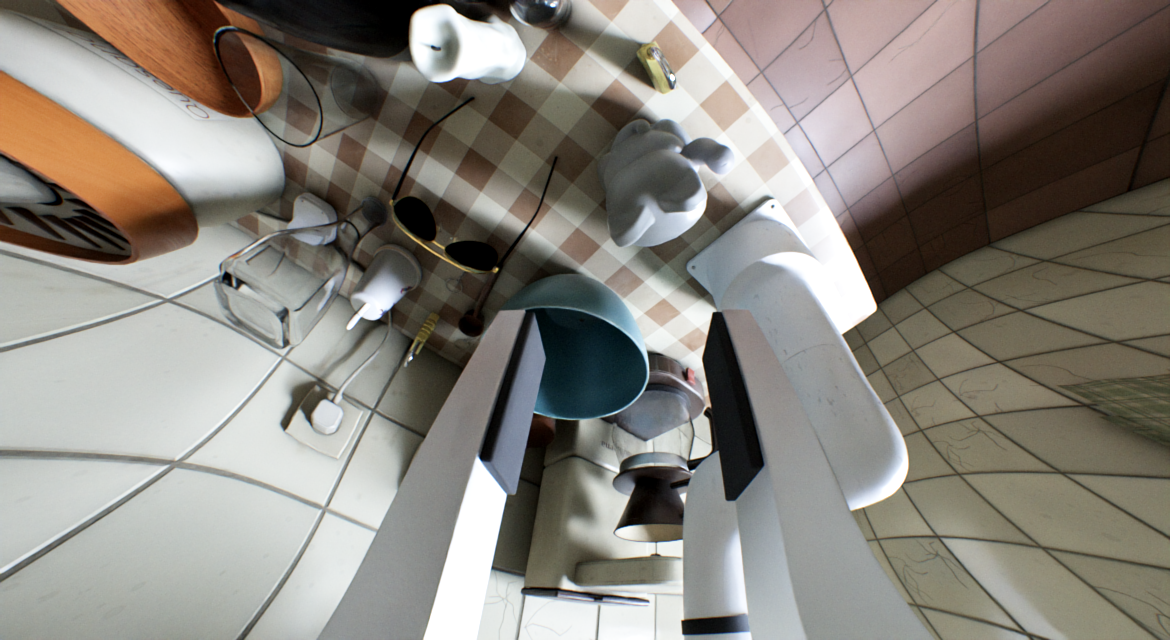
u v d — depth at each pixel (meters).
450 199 0.348
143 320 0.286
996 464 0.732
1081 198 0.865
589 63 0.245
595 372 0.435
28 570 0.209
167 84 0.234
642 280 0.401
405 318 0.486
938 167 0.821
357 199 0.350
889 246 1.031
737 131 0.270
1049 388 0.742
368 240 0.391
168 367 0.279
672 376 0.460
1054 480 0.680
